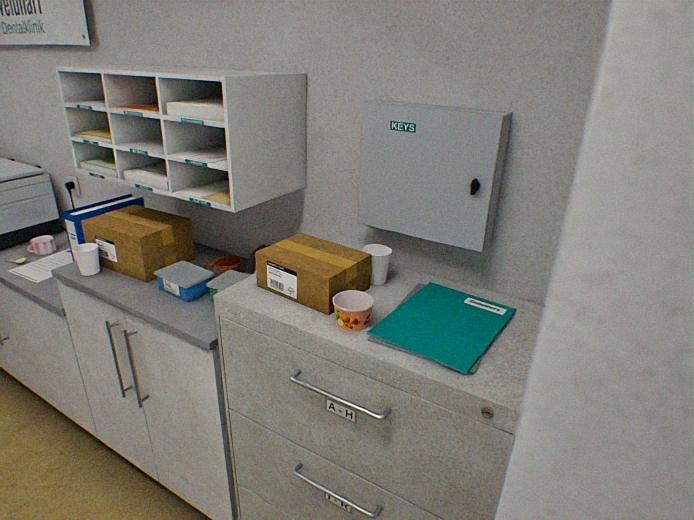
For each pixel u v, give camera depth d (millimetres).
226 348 1229
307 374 1093
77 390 1864
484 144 1058
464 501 970
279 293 1186
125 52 1709
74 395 1901
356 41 1226
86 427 1955
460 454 933
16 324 1985
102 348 1606
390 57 1193
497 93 1088
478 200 1111
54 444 2017
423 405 940
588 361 230
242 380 1240
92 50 1806
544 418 253
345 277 1124
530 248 1171
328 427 1120
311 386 1047
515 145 1106
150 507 1759
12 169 2147
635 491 239
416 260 1358
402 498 1073
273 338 1116
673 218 190
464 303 1158
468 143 1077
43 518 1692
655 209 193
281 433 1230
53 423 2130
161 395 1492
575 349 231
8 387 2338
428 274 1331
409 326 1054
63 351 1803
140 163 1485
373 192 1255
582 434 245
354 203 1404
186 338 1278
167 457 1630
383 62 1207
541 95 1040
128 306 1388
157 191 1360
